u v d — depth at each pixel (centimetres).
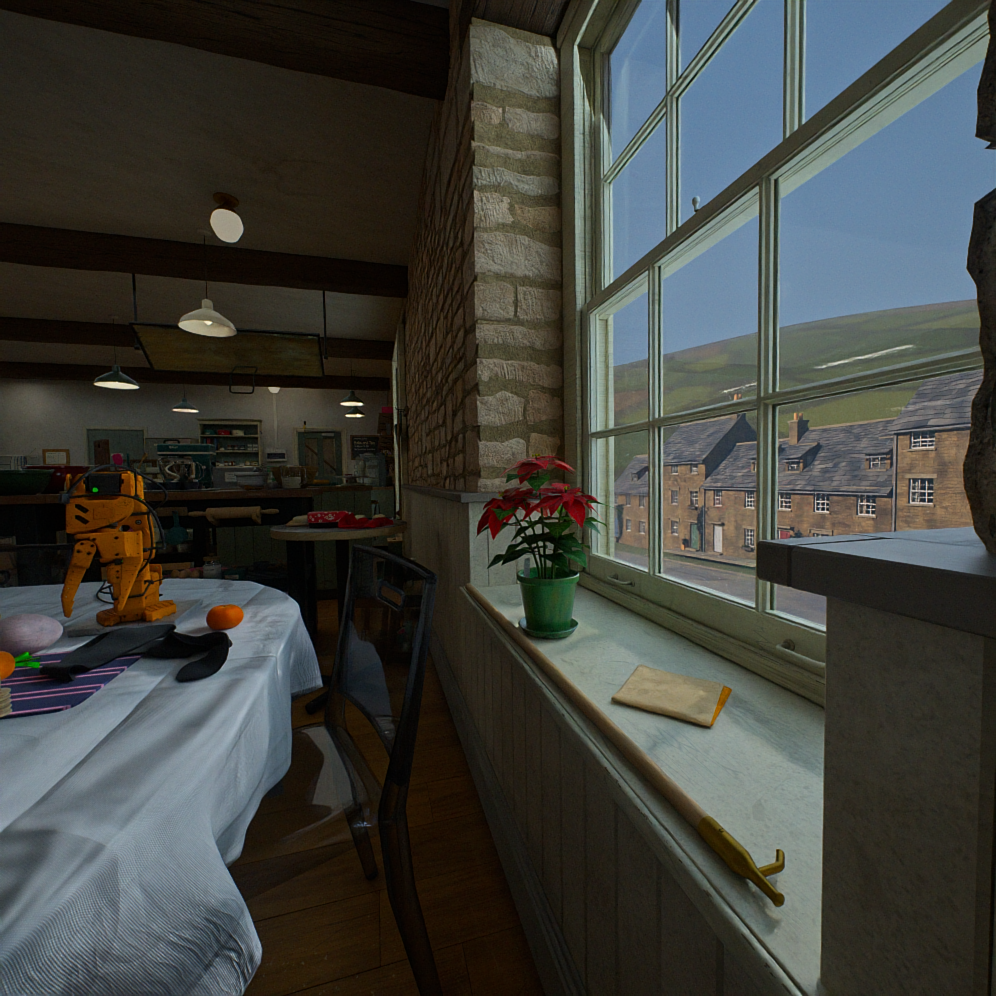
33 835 31.6
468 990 88.2
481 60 154.1
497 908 104.9
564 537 106.9
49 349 651.0
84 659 61.1
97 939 29.1
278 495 245.0
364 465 420.8
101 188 299.2
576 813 74.9
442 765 157.6
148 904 31.8
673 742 63.7
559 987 79.6
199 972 34.0
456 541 177.5
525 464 105.5
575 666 89.7
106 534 56.5
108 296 471.1
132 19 168.7
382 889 110.3
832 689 32.0
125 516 59.1
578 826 74.3
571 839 77.2
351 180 295.4
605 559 145.2
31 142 258.1
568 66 154.8
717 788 54.2
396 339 500.4
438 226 233.8
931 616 23.6
